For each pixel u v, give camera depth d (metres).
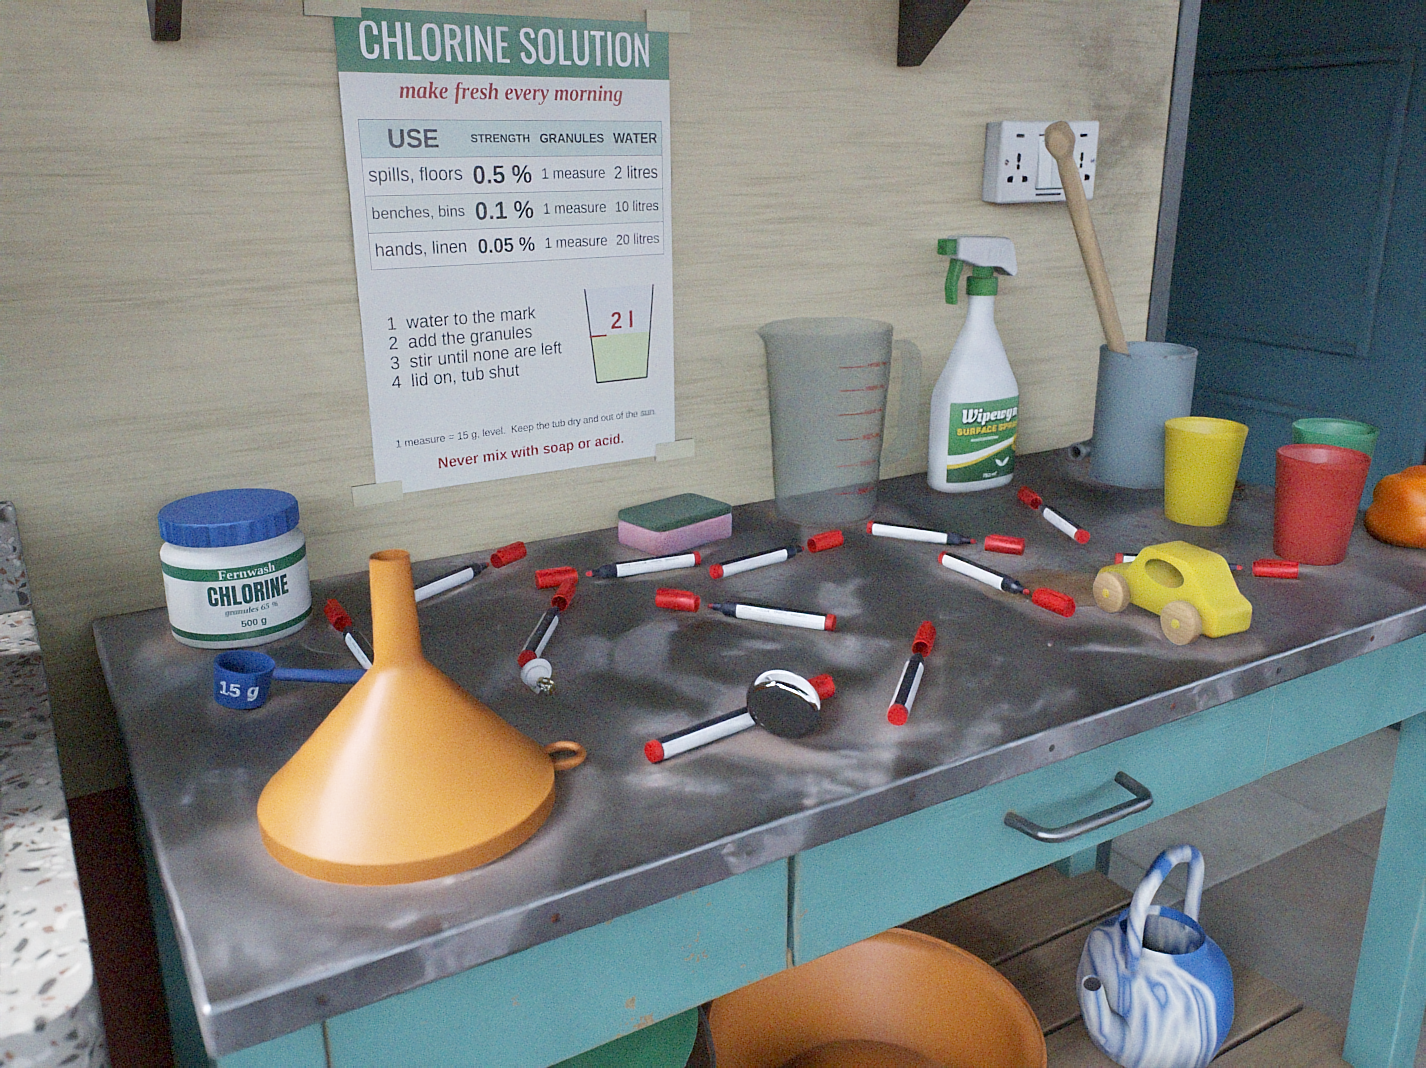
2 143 0.865
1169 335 2.752
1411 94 2.192
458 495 1.111
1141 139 1.442
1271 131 2.451
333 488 1.050
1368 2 2.237
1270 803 2.184
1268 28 2.424
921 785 0.728
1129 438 1.305
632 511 1.134
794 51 1.173
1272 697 0.966
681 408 1.209
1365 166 2.287
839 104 1.214
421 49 0.991
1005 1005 1.233
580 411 1.148
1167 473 1.195
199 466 0.988
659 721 0.791
